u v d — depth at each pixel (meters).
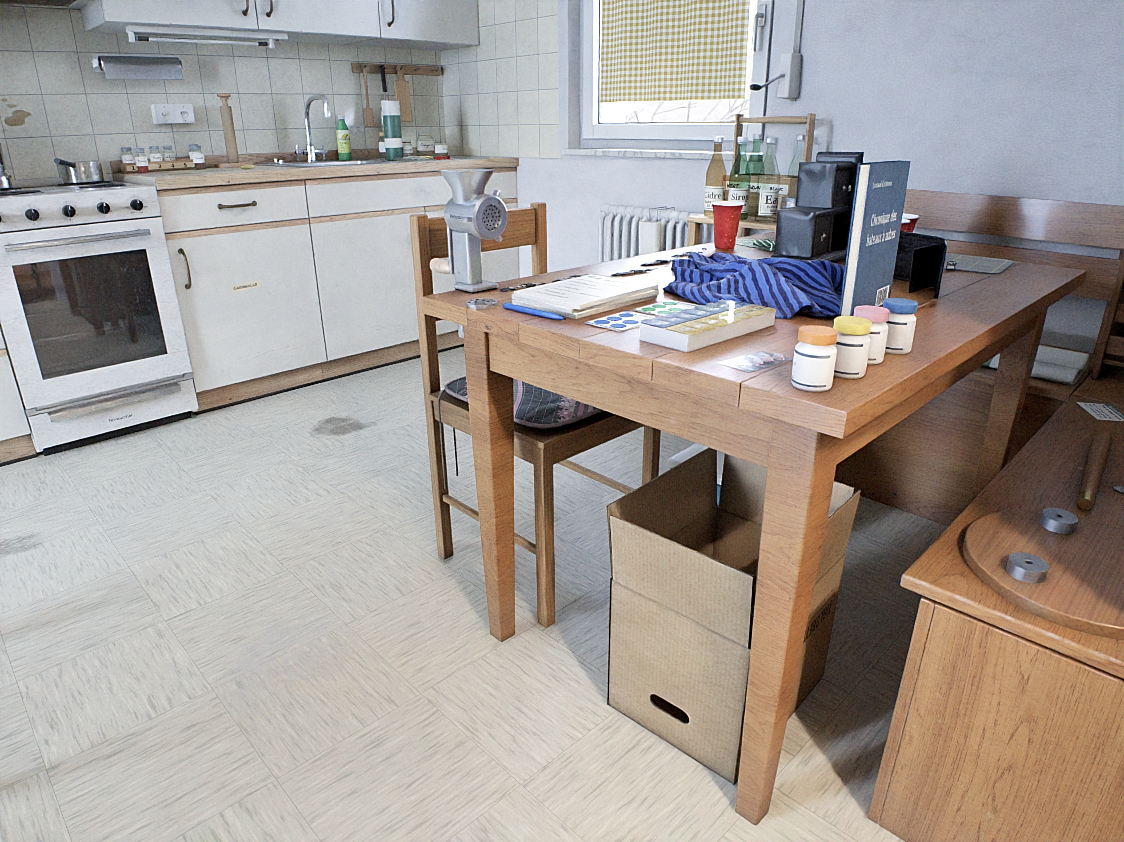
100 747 1.258
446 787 1.193
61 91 2.583
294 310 2.880
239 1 2.639
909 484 2.015
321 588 1.721
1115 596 0.887
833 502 1.305
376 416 2.752
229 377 2.766
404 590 1.714
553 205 3.367
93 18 2.454
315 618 1.614
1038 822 0.918
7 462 2.356
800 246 1.533
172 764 1.228
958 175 2.104
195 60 2.874
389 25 3.076
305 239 2.832
